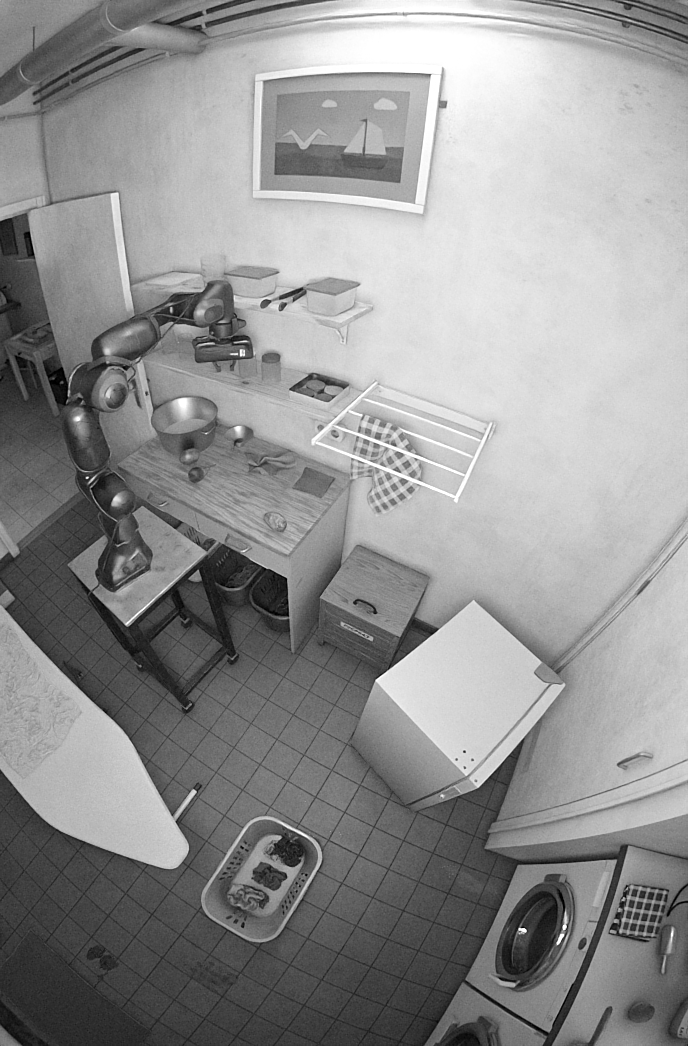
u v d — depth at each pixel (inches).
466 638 52.35
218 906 44.58
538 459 52.83
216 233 53.65
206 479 69.13
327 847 57.74
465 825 60.75
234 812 60.81
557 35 19.51
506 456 55.19
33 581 89.60
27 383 161.27
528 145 29.62
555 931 30.65
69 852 49.71
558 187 31.16
